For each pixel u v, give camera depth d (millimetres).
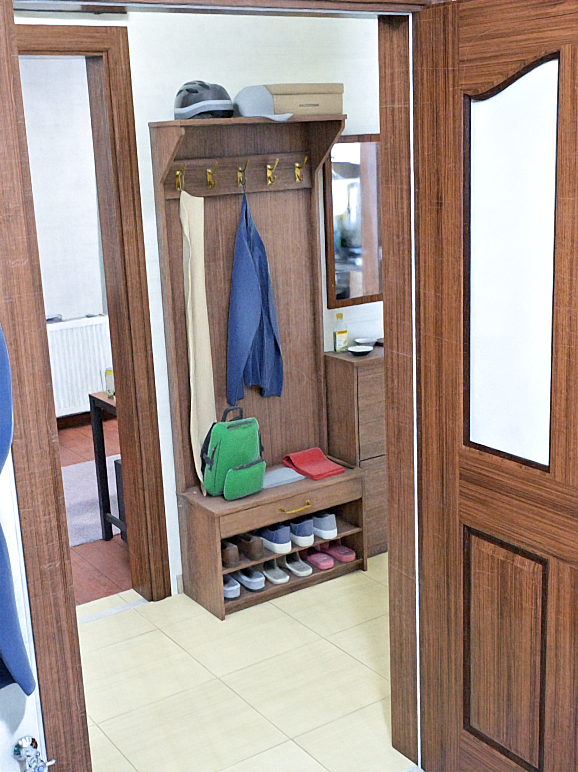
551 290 2189
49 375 2047
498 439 2406
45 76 6109
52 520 2094
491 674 2550
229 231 3926
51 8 2055
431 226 2445
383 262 2680
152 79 3661
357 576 4215
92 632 3837
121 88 3587
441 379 2511
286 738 3116
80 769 2243
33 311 1989
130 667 3572
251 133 3902
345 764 2976
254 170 3919
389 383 2748
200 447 3947
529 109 2153
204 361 3901
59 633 2151
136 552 4080
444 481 2570
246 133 3889
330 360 4231
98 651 3693
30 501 2064
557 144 2090
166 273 3763
